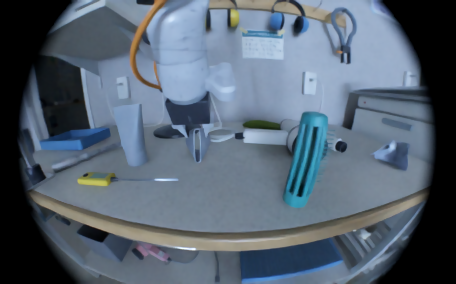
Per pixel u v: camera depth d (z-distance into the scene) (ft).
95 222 0.418
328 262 1.403
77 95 5.129
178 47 0.392
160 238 0.414
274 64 1.922
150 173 0.795
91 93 2.028
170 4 0.350
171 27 0.333
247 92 2.088
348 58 1.580
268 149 1.166
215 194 0.642
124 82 1.910
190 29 0.363
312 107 2.145
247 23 1.697
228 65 0.656
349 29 1.592
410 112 0.925
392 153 0.780
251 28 1.726
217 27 1.726
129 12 1.021
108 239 1.384
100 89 2.012
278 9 1.549
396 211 0.416
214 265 1.693
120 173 0.766
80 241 1.956
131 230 0.411
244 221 0.486
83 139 1.107
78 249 1.769
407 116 0.977
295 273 1.369
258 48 1.834
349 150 1.091
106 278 1.460
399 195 0.454
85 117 5.822
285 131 1.061
